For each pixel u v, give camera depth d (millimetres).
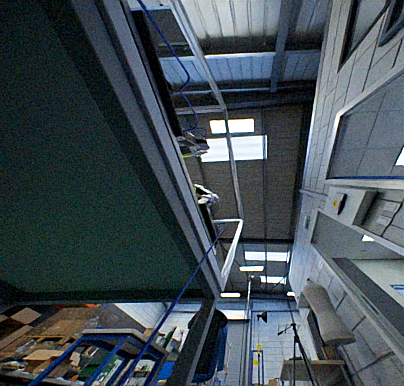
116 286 423
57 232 301
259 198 4993
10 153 211
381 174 1901
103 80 141
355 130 1615
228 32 1819
